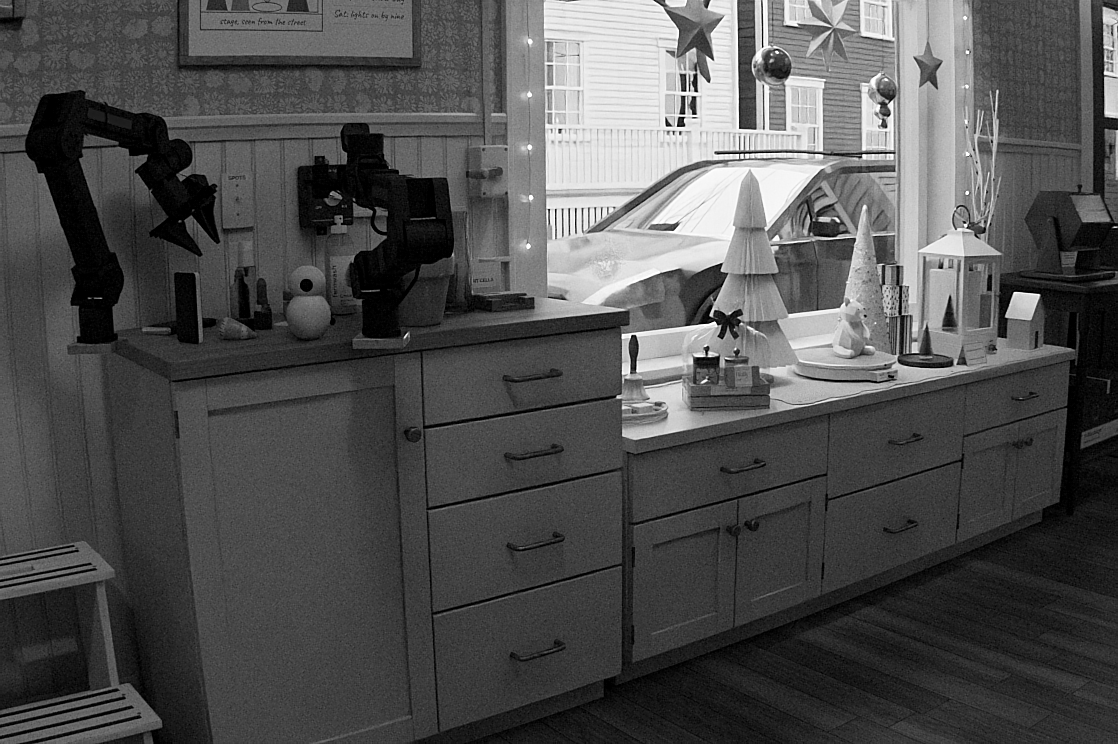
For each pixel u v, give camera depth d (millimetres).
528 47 2637
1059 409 3526
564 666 2366
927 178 3796
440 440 2110
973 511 3289
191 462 1827
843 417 2834
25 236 2039
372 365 2004
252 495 1909
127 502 2150
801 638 2818
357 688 2083
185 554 1863
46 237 2065
